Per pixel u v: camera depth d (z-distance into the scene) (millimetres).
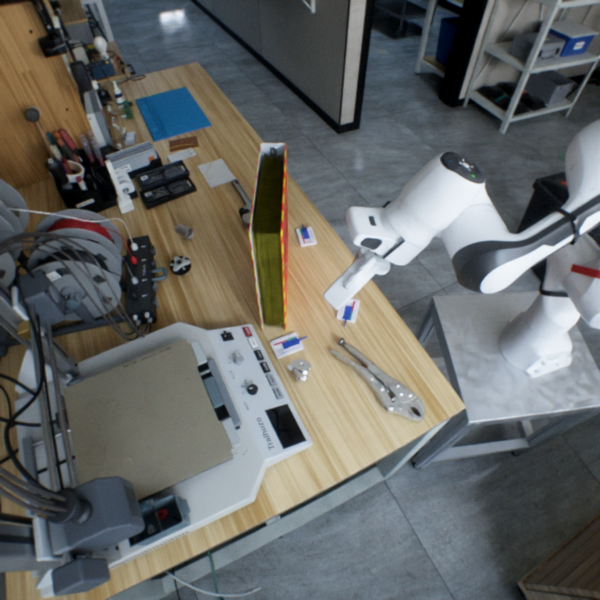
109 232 883
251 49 3453
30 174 1164
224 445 638
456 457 1314
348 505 1341
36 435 660
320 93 2686
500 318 1133
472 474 1401
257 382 764
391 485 1382
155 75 1642
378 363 842
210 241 1040
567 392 996
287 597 1171
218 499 616
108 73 1629
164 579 1115
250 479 636
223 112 1435
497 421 981
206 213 1103
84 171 1115
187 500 613
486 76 2885
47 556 367
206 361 728
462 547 1256
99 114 1165
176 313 907
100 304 845
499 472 1403
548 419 1522
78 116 1110
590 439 1470
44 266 713
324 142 2615
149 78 1625
